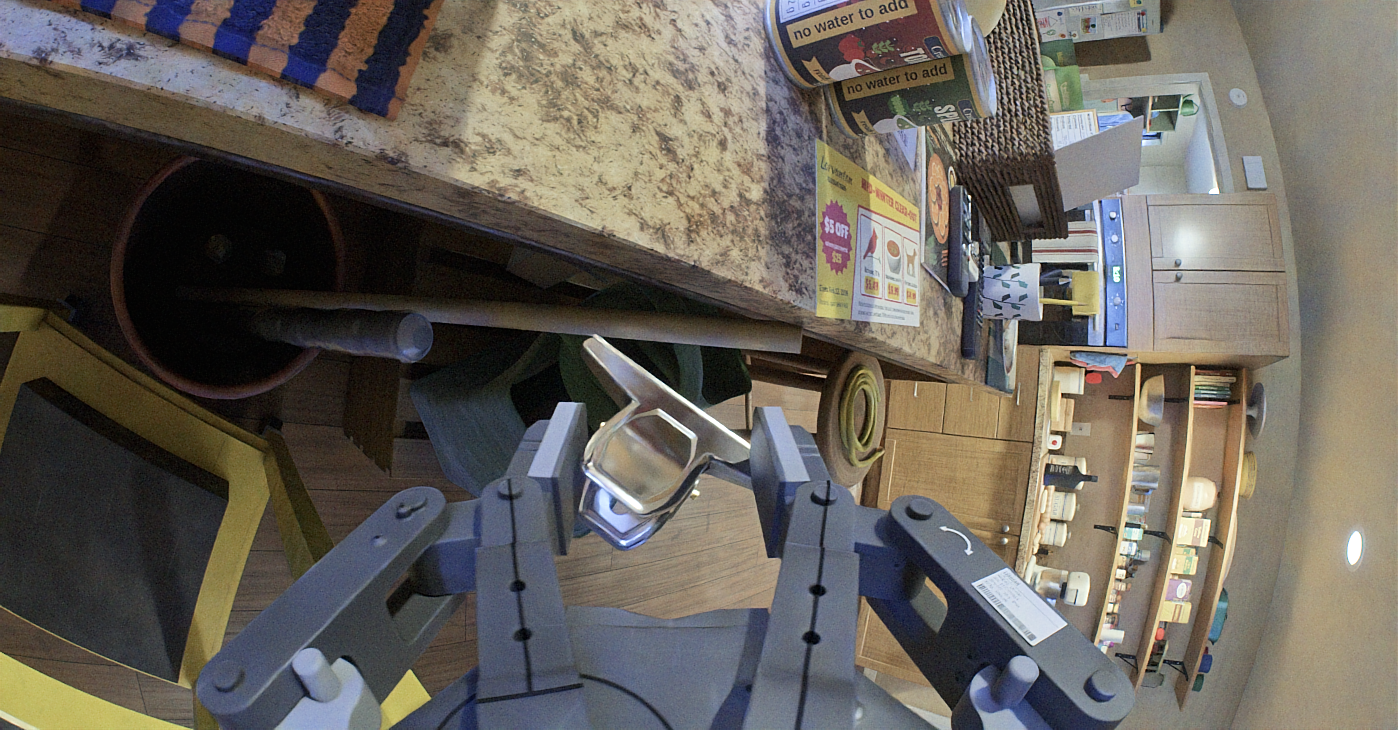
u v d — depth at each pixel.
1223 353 1.576
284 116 0.113
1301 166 1.439
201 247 0.645
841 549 0.084
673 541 1.581
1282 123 1.566
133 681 0.470
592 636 0.066
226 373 0.524
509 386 0.431
